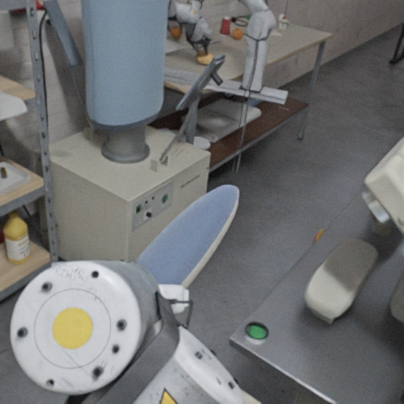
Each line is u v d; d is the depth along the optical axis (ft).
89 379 1.195
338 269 3.692
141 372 1.228
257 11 7.084
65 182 6.867
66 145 7.249
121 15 5.709
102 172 6.727
